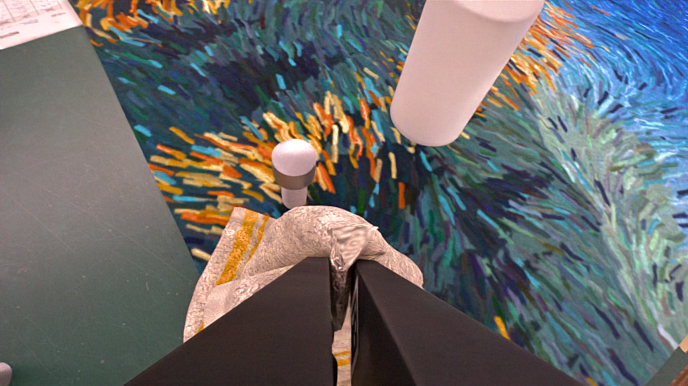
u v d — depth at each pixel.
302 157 0.247
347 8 0.426
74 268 0.262
